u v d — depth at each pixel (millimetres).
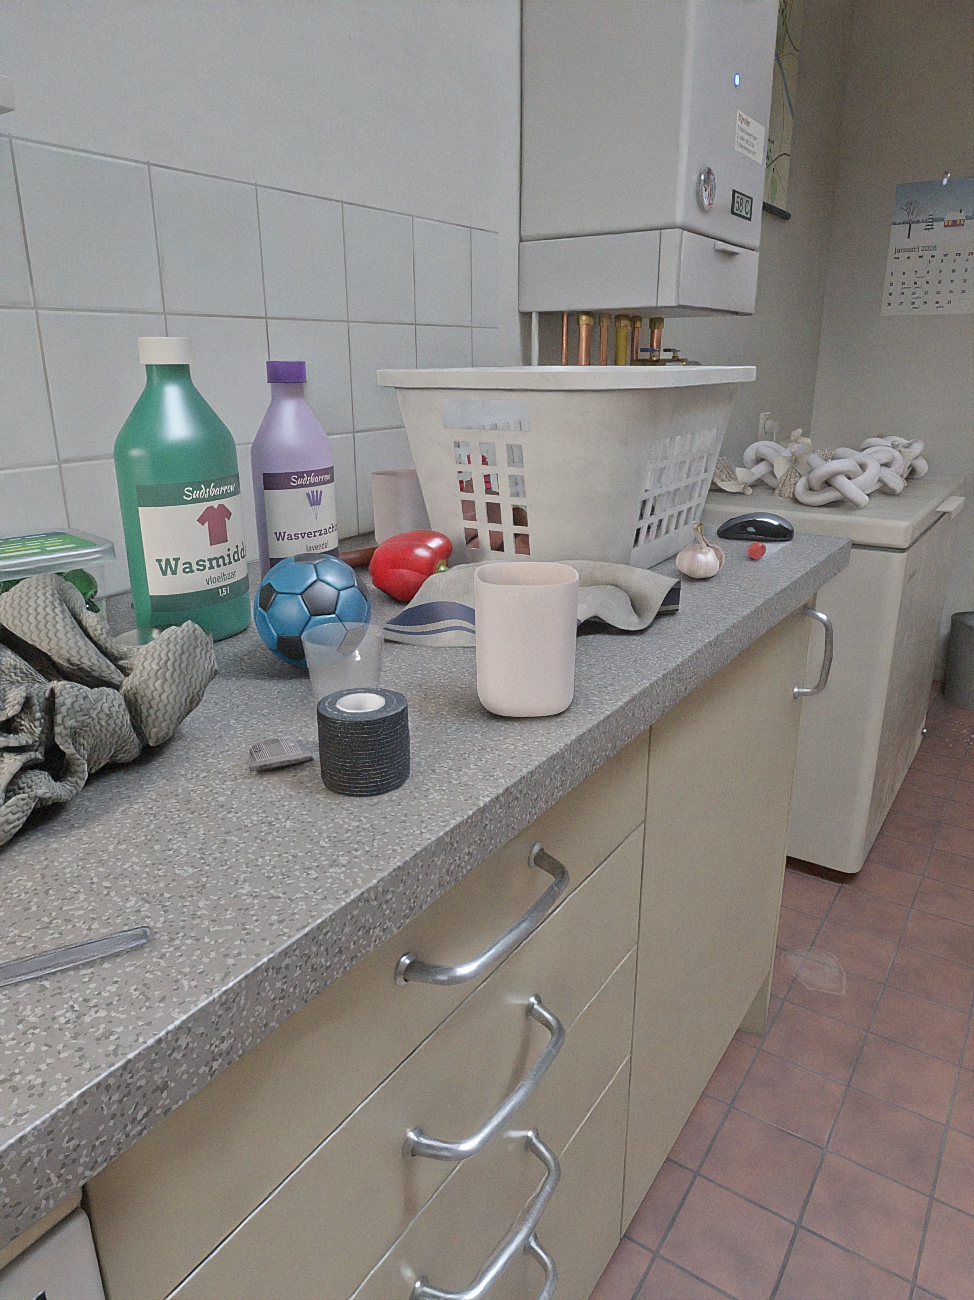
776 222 2609
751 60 1483
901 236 2982
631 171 1382
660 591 841
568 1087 822
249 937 401
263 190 1056
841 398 3227
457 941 603
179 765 572
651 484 1006
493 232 1452
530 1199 794
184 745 602
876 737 1888
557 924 737
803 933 1853
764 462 2143
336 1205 535
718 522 1947
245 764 573
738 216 1552
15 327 844
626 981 906
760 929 1396
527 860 670
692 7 1275
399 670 744
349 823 499
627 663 758
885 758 2028
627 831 835
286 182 1089
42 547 759
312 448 929
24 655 650
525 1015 715
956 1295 1132
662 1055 1062
